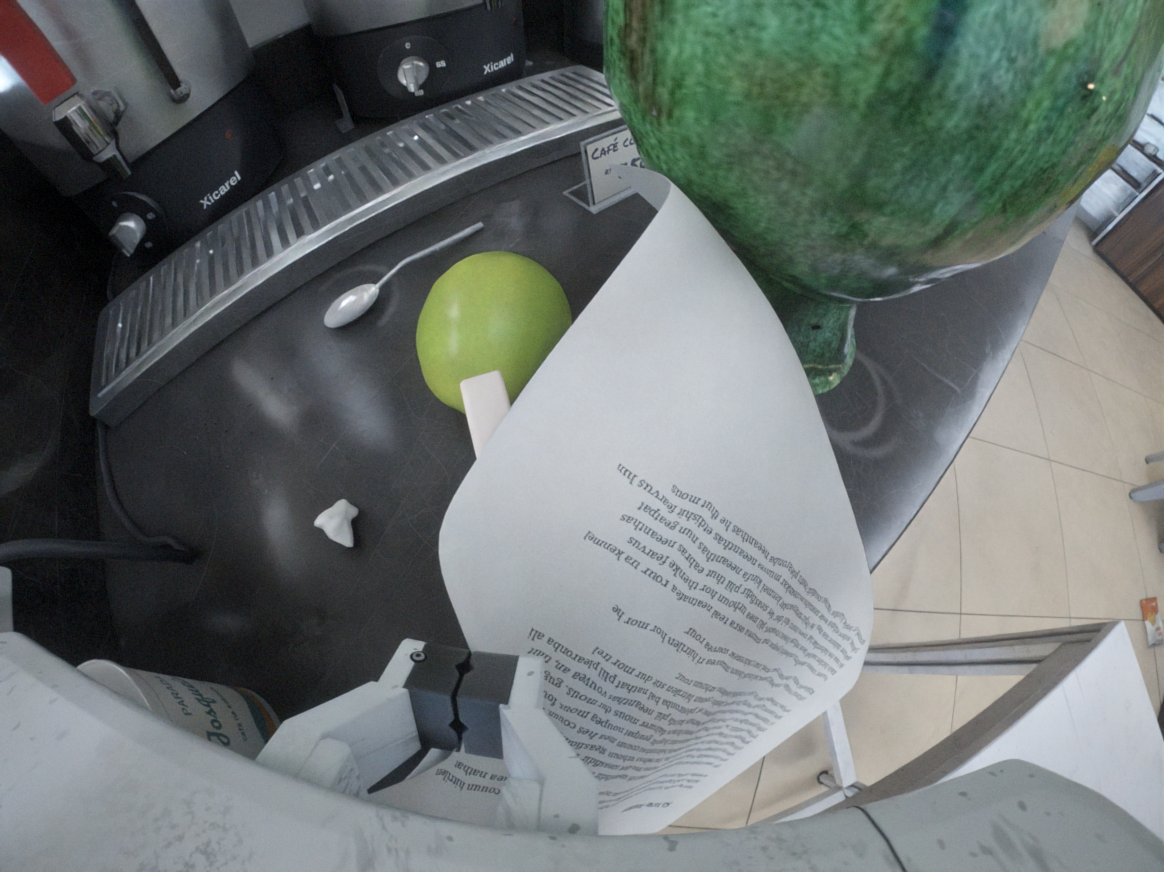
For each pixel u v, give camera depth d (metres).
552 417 0.110
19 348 0.157
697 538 0.119
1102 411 1.196
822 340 0.192
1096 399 1.225
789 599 0.129
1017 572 0.950
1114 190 1.609
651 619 0.116
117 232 0.212
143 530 0.185
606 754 0.111
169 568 0.176
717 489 0.118
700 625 0.118
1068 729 0.180
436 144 0.285
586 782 0.052
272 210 0.265
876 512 0.188
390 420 0.214
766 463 0.122
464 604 0.104
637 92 0.103
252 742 0.120
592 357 0.107
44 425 0.164
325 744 0.052
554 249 0.263
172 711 0.091
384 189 0.261
